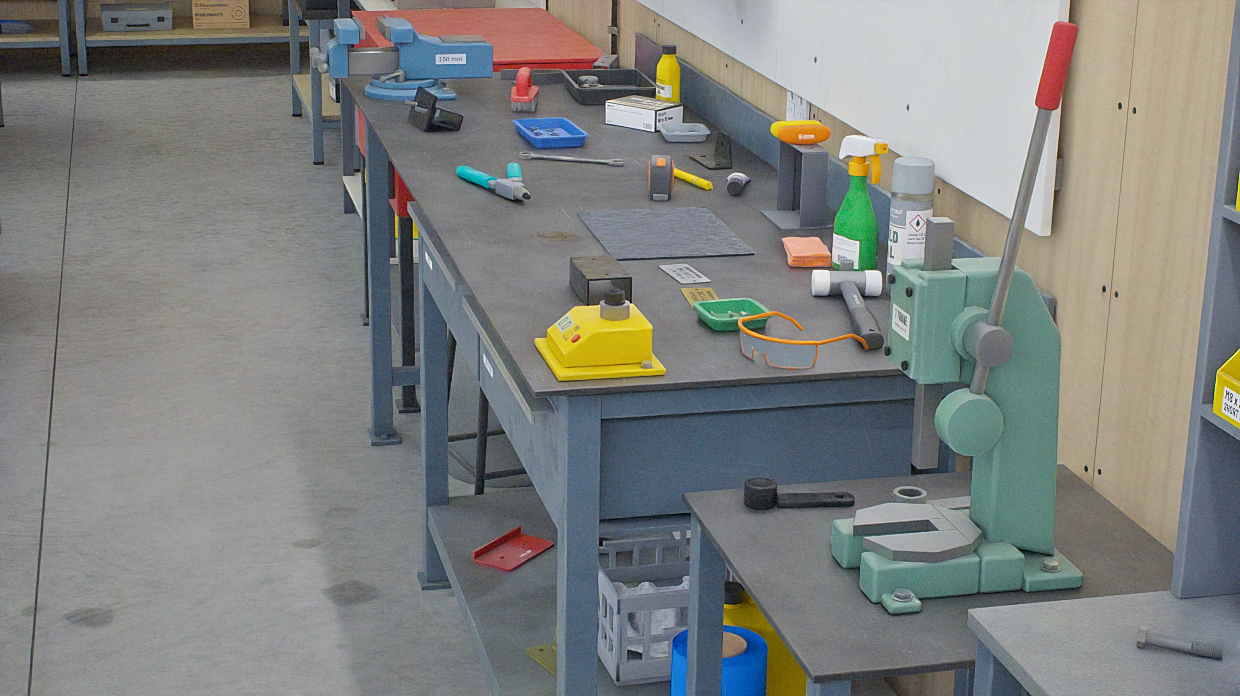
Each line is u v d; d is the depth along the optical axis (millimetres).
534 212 3626
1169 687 1947
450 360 4482
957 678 3067
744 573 2429
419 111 4280
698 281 3205
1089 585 2414
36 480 4825
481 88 4773
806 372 2784
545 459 2913
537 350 2857
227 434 5148
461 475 4859
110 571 4333
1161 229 2538
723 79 4377
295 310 6197
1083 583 2419
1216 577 2144
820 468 2940
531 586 3852
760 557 2476
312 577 4322
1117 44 2624
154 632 4055
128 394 5428
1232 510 2122
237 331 5983
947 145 3097
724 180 3896
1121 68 2618
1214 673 1977
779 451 2916
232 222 7217
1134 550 2517
